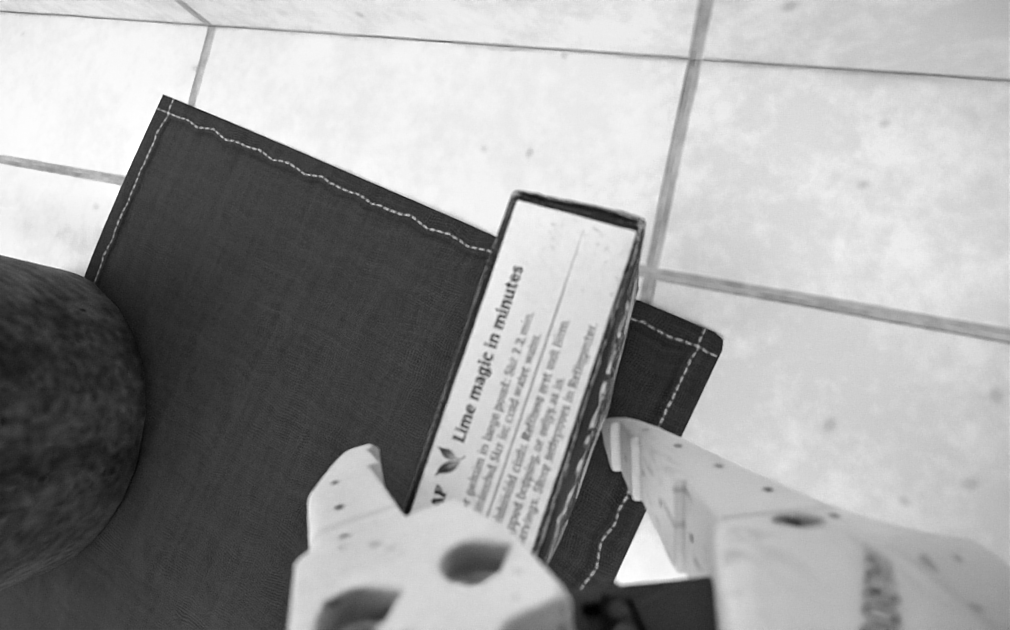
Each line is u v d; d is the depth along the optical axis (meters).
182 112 0.211
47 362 0.165
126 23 0.226
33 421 0.157
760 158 0.156
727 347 0.152
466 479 0.092
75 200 0.221
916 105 0.148
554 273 0.091
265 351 0.189
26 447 0.155
